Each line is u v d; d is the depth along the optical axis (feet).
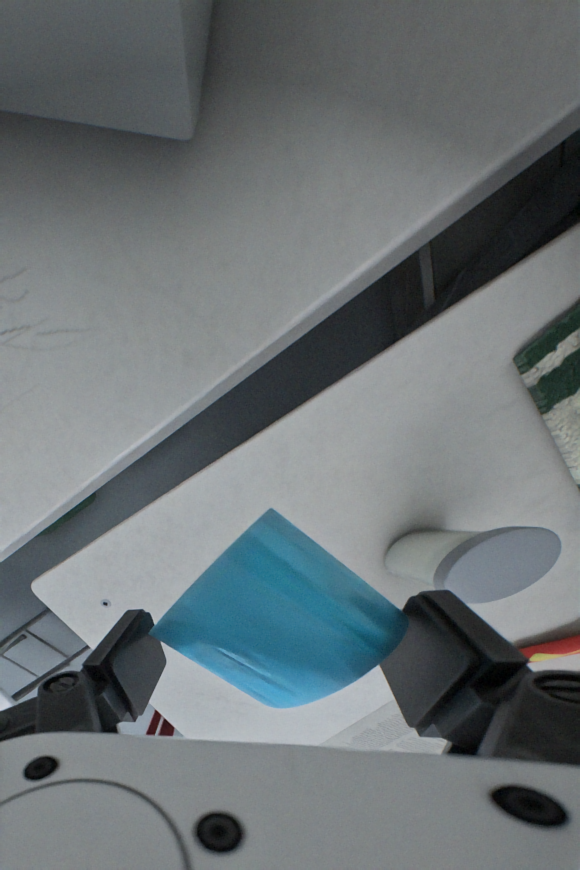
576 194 0.825
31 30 0.279
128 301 0.449
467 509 0.573
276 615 0.221
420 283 1.479
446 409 0.485
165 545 0.695
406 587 0.690
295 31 0.310
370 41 0.308
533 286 0.396
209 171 0.369
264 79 0.328
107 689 0.255
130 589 0.786
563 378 0.439
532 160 0.366
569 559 0.609
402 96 0.324
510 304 0.408
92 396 0.528
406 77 0.318
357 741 1.100
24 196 0.397
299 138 0.348
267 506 0.613
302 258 0.404
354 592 0.229
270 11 0.305
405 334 1.572
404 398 0.482
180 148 0.362
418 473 0.545
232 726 1.134
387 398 0.485
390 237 0.385
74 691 0.228
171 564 0.725
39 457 0.605
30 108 0.337
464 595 0.465
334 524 0.620
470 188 0.358
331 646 0.230
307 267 0.408
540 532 0.396
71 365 0.504
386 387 0.476
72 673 0.251
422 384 0.469
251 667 0.257
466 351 0.441
